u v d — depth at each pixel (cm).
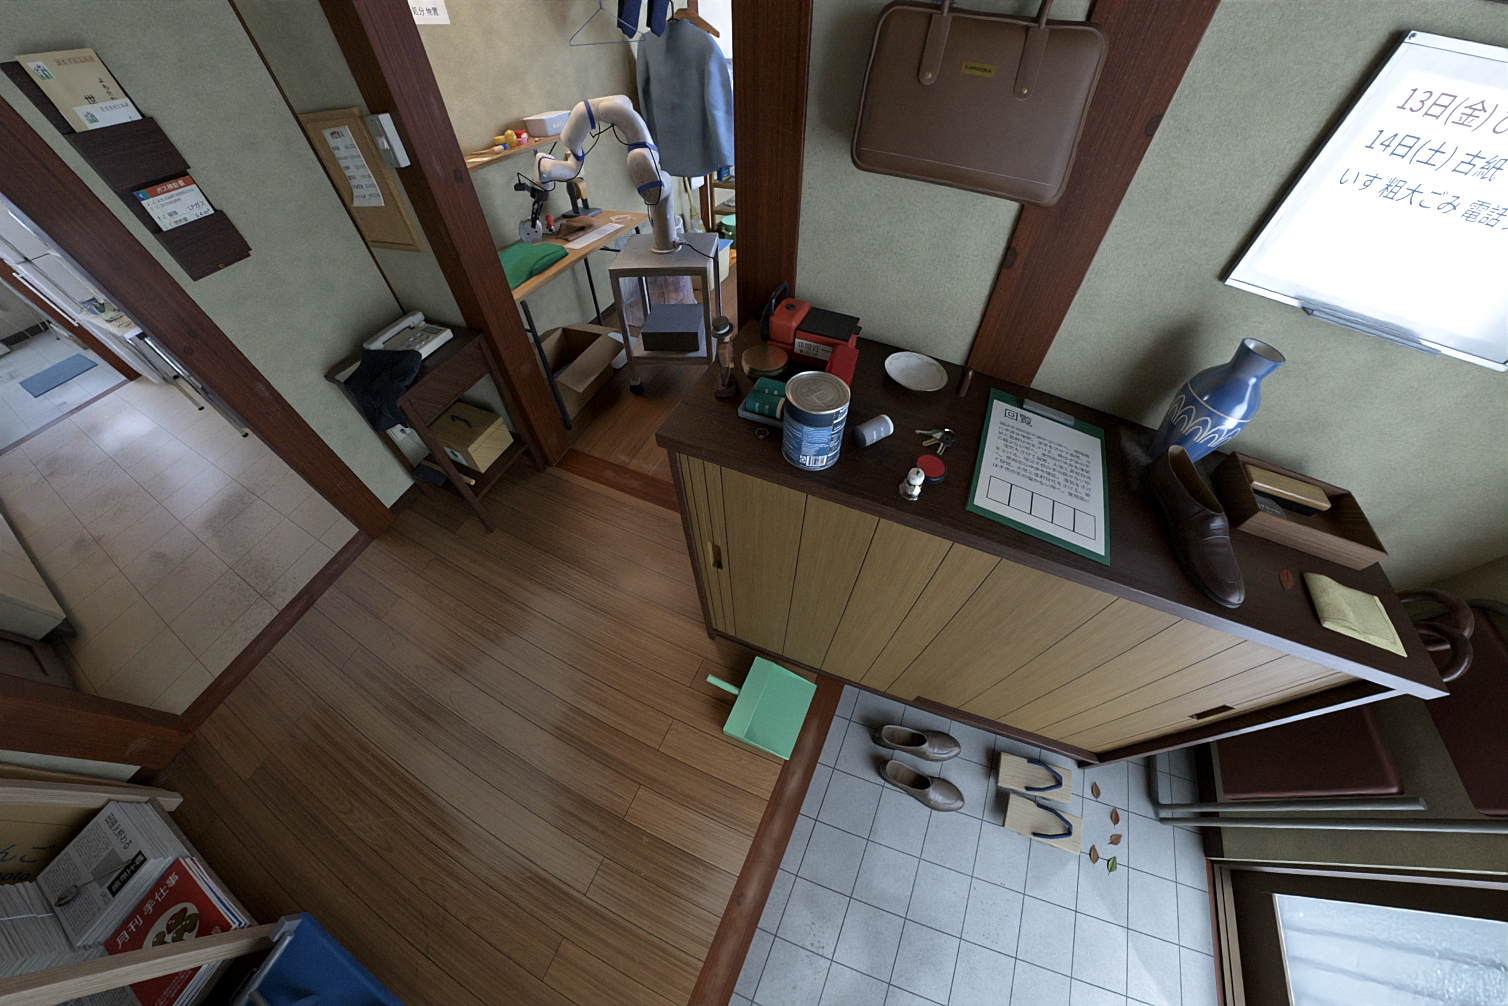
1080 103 42.4
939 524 61.4
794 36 54.0
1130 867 98.1
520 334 145.8
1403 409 53.4
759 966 88.4
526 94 155.2
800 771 117.6
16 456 190.4
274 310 107.0
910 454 69.3
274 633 133.9
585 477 183.3
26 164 58.5
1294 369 57.6
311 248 110.5
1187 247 54.0
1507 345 42.0
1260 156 43.3
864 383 80.0
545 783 112.6
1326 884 72.7
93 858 74.7
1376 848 63.9
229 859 91.7
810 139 65.0
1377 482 62.2
